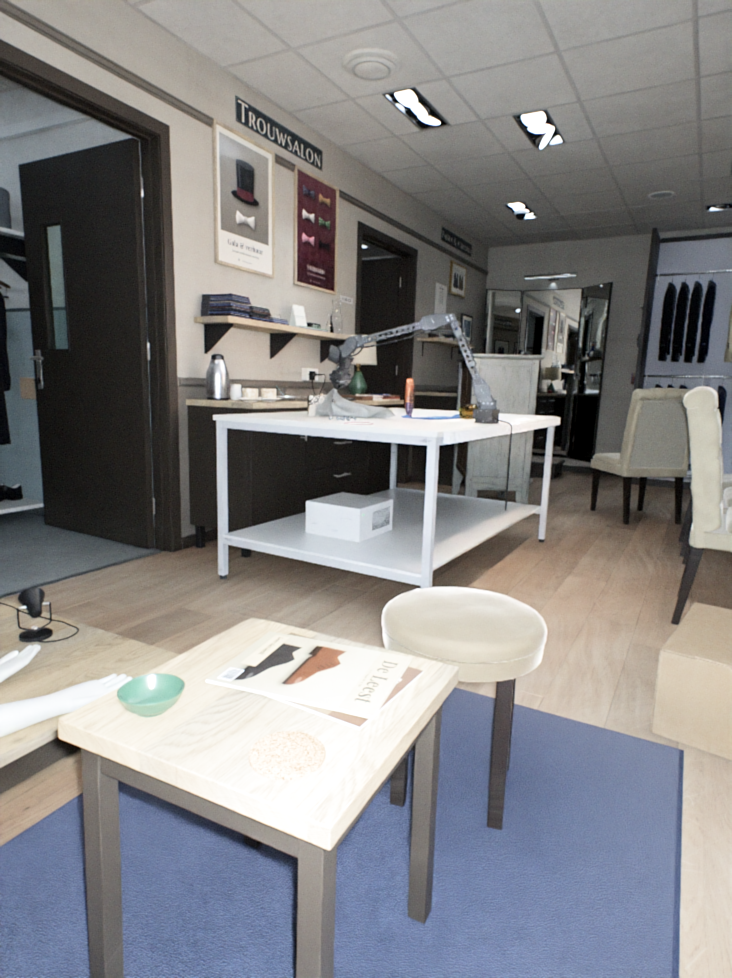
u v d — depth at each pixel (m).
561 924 1.138
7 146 3.852
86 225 3.353
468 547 2.866
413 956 1.065
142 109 2.974
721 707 1.665
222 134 3.430
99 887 0.925
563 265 7.074
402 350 5.864
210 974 1.024
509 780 1.538
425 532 2.395
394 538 2.988
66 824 1.348
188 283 3.340
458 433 2.395
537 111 3.772
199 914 1.134
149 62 2.983
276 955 1.059
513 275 7.358
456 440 2.387
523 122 3.947
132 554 3.384
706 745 1.700
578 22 2.873
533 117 3.864
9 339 4.128
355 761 0.801
